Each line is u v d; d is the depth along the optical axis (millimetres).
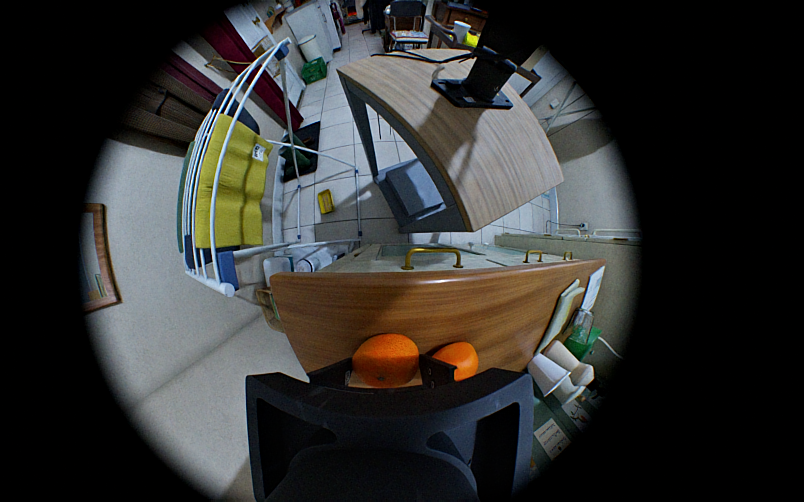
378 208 935
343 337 132
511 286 85
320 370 53
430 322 112
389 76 72
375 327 123
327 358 146
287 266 859
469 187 105
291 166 971
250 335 551
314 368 159
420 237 919
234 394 164
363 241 998
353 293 120
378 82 80
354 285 118
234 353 363
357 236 999
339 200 972
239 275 653
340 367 74
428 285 107
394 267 231
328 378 54
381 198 917
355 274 133
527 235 380
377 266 246
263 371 337
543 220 492
